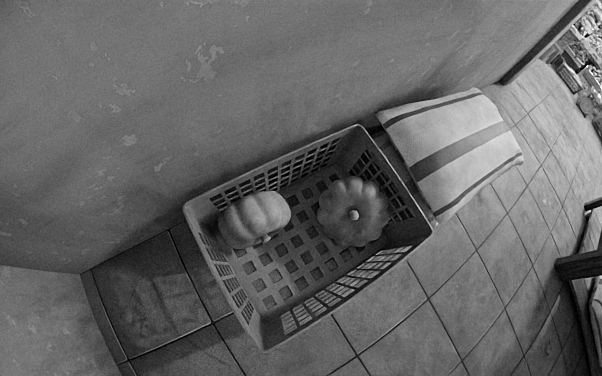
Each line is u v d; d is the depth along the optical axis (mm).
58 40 124
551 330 728
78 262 481
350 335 634
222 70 283
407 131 628
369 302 678
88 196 322
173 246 639
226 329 587
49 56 129
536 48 944
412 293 707
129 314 544
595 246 907
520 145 1088
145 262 606
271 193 586
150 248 623
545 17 608
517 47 810
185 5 178
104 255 545
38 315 311
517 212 908
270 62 316
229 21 222
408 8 328
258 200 544
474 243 809
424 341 654
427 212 708
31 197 230
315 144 605
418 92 731
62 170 242
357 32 339
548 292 796
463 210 851
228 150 470
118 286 564
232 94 335
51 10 100
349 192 622
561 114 1441
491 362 648
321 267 690
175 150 373
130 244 588
